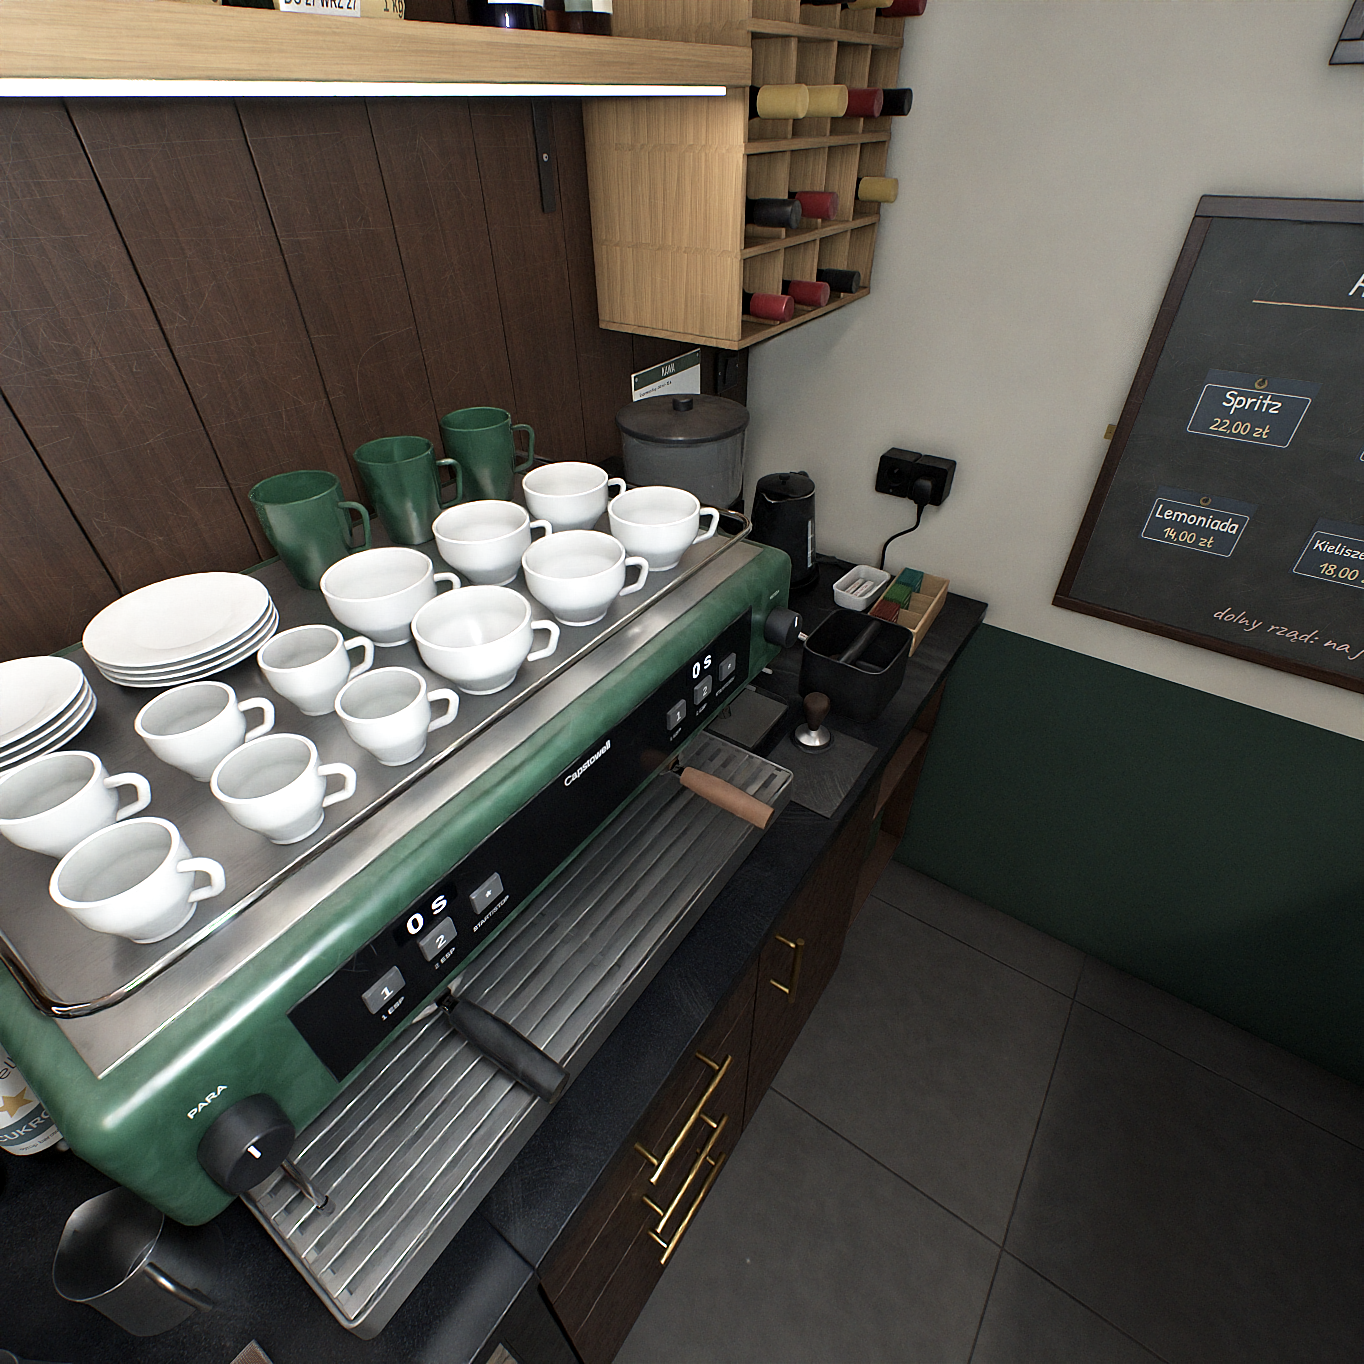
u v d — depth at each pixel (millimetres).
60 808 430
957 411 1340
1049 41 1010
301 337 776
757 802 767
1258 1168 1476
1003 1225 1408
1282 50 894
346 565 651
